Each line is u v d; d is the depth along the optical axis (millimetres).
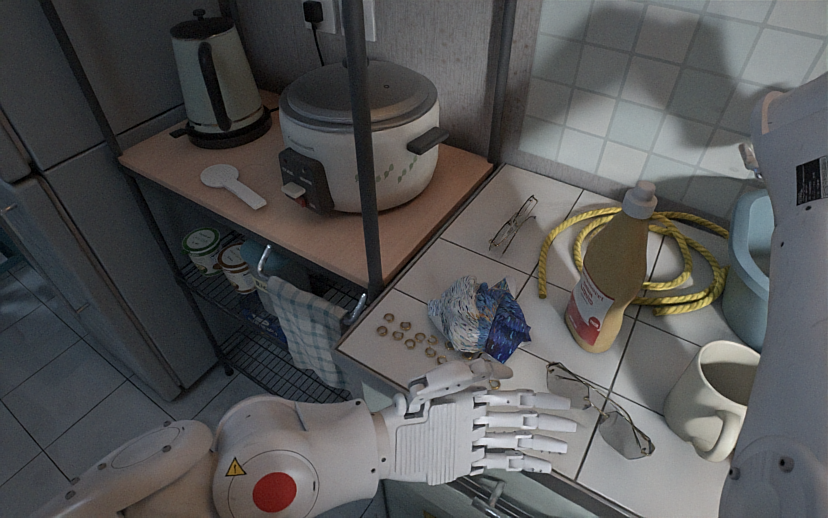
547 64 720
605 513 433
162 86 954
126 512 271
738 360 449
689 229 719
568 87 724
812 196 283
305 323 713
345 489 313
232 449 288
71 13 754
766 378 262
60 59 768
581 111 736
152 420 1336
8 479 1192
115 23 823
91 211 924
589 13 639
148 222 1006
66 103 805
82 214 910
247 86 874
